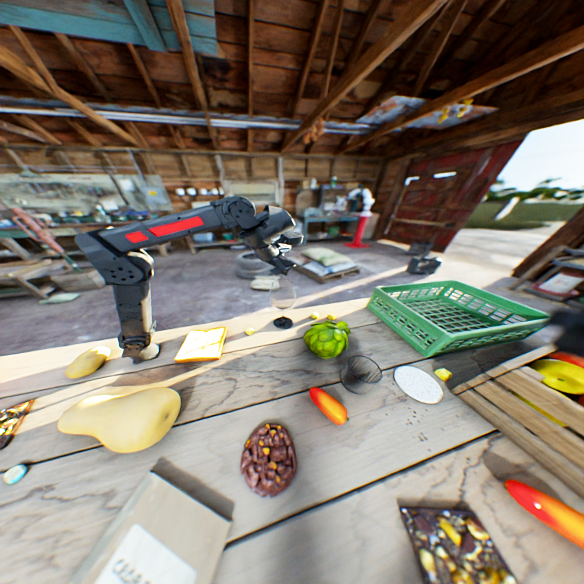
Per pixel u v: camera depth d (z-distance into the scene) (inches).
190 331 20.71
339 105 98.60
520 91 77.74
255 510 8.98
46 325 60.39
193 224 11.30
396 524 8.52
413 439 11.49
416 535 8.09
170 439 11.76
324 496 9.36
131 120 80.80
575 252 61.36
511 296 71.62
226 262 119.41
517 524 8.45
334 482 9.82
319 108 69.54
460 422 12.31
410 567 7.52
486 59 81.59
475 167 98.16
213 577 7.40
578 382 12.66
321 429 12.10
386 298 21.35
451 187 110.05
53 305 72.43
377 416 12.75
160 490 9.35
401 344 18.98
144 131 100.18
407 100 69.20
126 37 40.18
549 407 9.34
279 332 21.11
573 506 8.90
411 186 133.52
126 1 32.43
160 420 11.00
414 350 18.20
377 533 8.30
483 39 76.30
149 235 10.68
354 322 22.54
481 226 242.88
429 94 98.48
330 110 96.97
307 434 11.86
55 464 10.74
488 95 86.80
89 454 11.13
